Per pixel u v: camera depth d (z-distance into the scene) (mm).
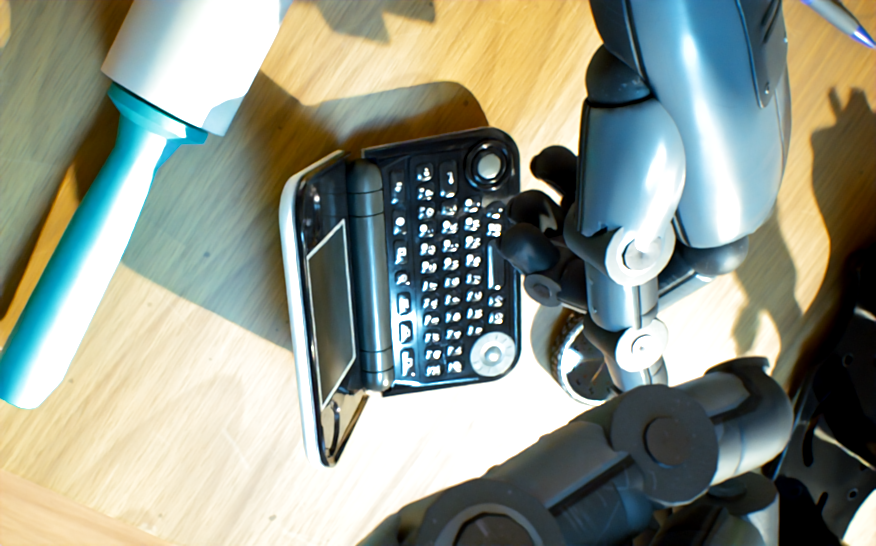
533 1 358
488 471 135
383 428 407
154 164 316
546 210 315
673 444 132
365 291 363
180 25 287
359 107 356
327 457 328
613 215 242
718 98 221
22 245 344
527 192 318
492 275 376
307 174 305
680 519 145
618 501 127
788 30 388
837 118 408
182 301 366
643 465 131
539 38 364
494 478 130
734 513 143
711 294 424
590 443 131
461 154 355
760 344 440
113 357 367
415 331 377
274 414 392
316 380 316
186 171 349
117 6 324
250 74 308
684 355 432
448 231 365
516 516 121
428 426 412
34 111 329
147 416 379
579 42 368
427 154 352
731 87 220
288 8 309
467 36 357
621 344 265
